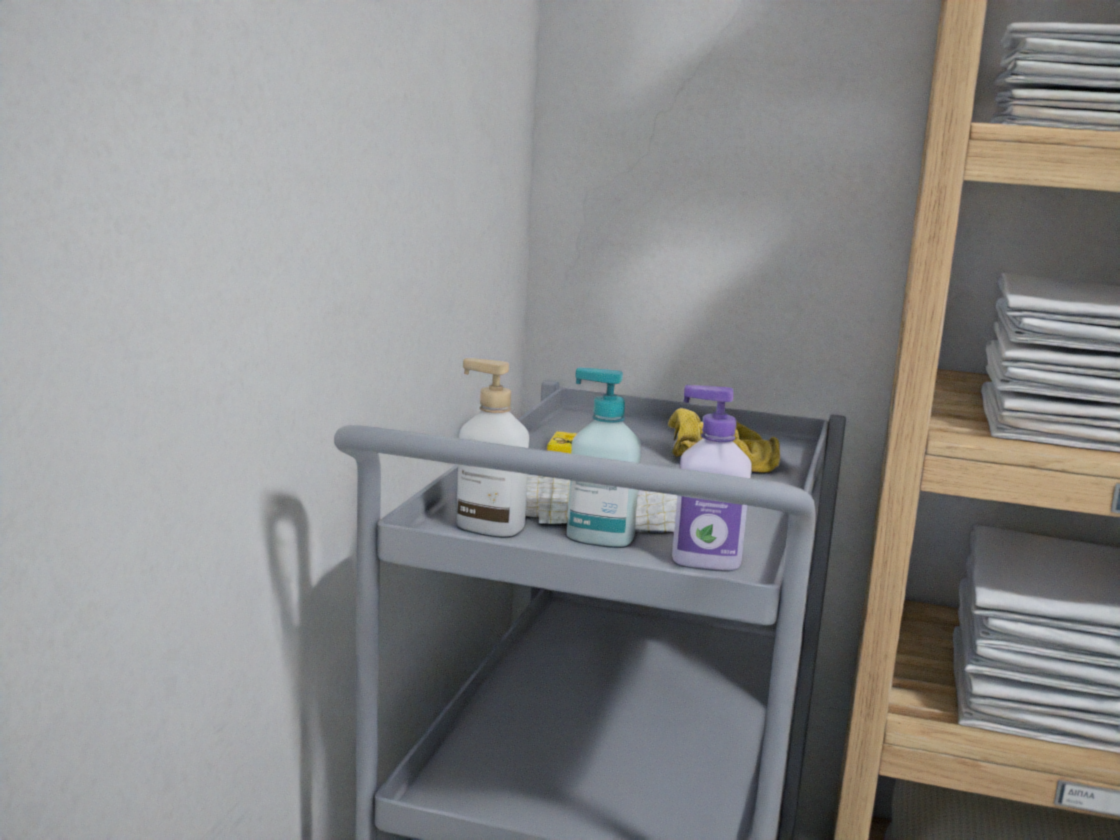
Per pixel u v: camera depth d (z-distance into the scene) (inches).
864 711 57.08
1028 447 53.05
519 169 71.51
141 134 35.96
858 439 72.27
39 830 35.31
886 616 55.62
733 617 43.40
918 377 52.53
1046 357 52.64
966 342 69.06
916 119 66.89
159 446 39.00
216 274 41.00
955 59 48.94
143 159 36.22
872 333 70.49
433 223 59.48
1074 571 60.82
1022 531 70.77
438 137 58.67
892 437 53.51
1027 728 57.67
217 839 45.95
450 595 69.12
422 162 57.15
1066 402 53.70
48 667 34.85
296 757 51.91
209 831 45.27
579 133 72.61
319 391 49.71
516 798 52.76
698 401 74.59
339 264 50.01
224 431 42.81
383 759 62.04
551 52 71.89
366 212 51.89
